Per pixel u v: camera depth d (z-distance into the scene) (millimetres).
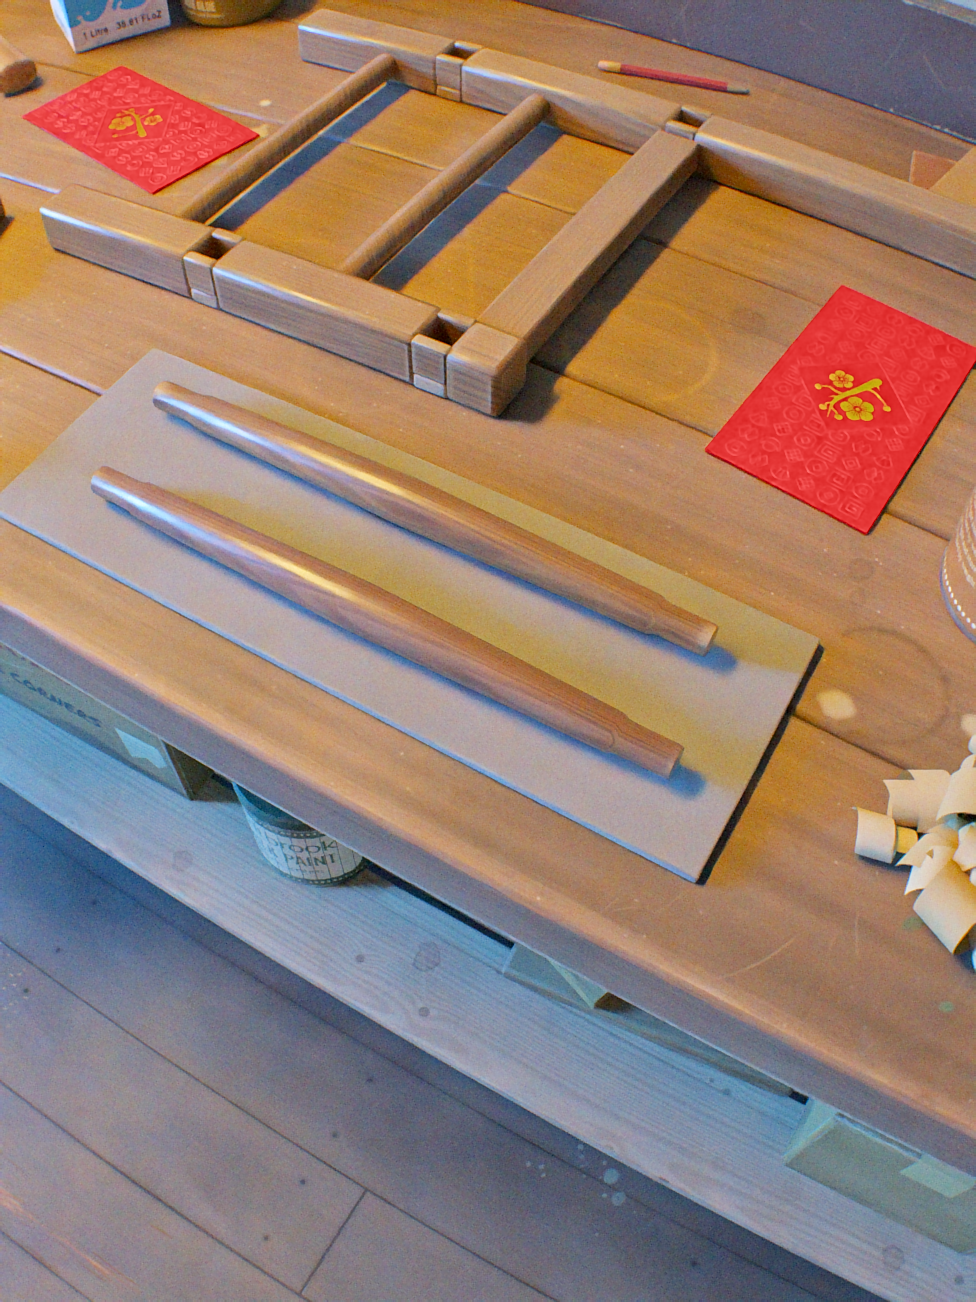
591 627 503
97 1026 1287
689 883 445
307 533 532
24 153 728
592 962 451
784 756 475
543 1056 1079
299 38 768
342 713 486
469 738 474
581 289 612
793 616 514
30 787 1231
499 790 466
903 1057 406
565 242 618
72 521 537
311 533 532
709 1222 1173
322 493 545
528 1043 1086
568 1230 1171
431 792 467
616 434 574
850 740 481
